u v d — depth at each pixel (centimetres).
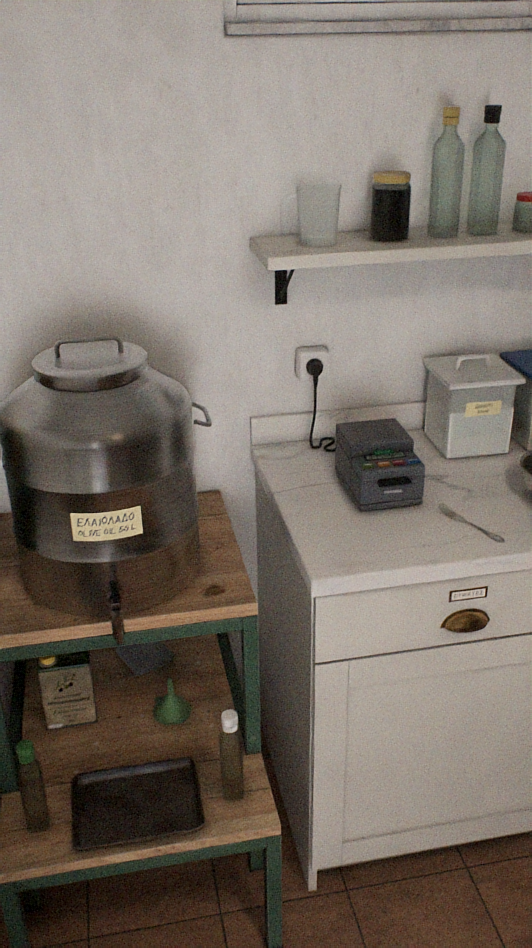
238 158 186.8
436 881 208.9
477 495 191.0
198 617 176.1
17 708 212.6
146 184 185.5
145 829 176.5
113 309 195.9
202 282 197.1
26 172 179.9
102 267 191.4
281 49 179.0
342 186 193.7
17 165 179.0
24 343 195.4
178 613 174.8
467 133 193.9
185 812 180.2
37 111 175.3
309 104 184.8
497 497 190.1
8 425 163.1
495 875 210.1
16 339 194.7
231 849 177.2
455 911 201.8
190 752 195.6
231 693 216.2
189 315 199.9
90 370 161.7
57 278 190.5
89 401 160.8
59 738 200.1
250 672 184.8
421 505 187.5
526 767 200.9
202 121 182.1
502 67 189.1
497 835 208.4
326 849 198.8
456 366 204.4
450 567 167.8
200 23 174.0
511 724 193.6
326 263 180.0
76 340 167.0
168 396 169.0
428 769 194.9
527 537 175.2
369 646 174.7
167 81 177.5
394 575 166.0
